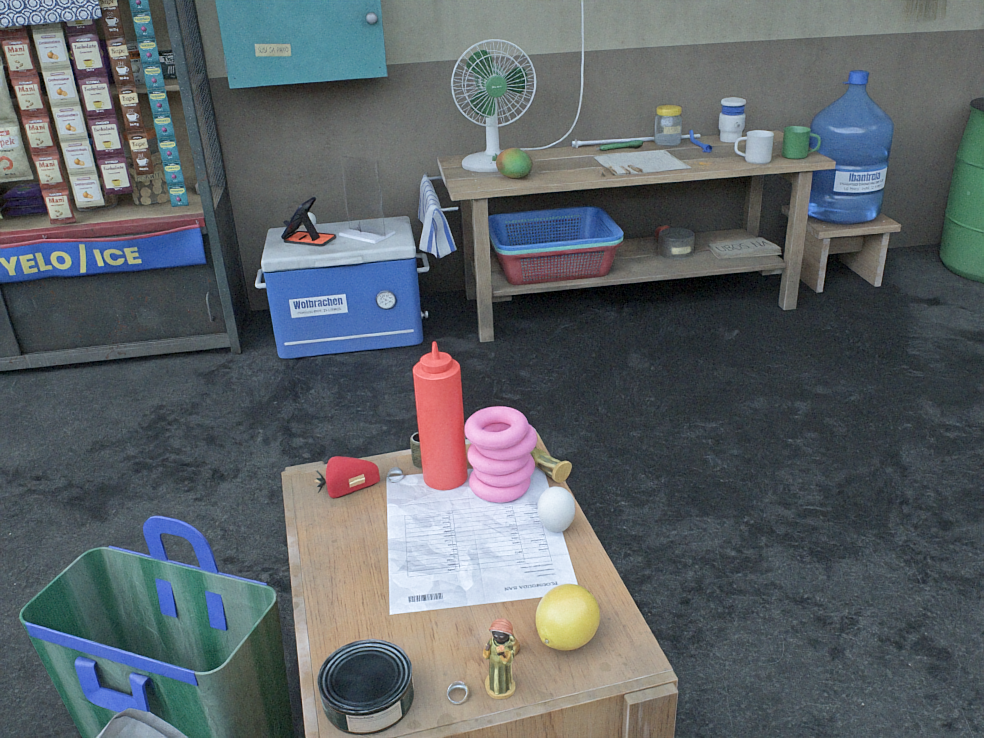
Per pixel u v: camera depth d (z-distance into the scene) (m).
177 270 2.684
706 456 2.209
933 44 3.036
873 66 3.042
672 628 1.702
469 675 0.827
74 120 2.450
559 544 0.988
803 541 1.908
